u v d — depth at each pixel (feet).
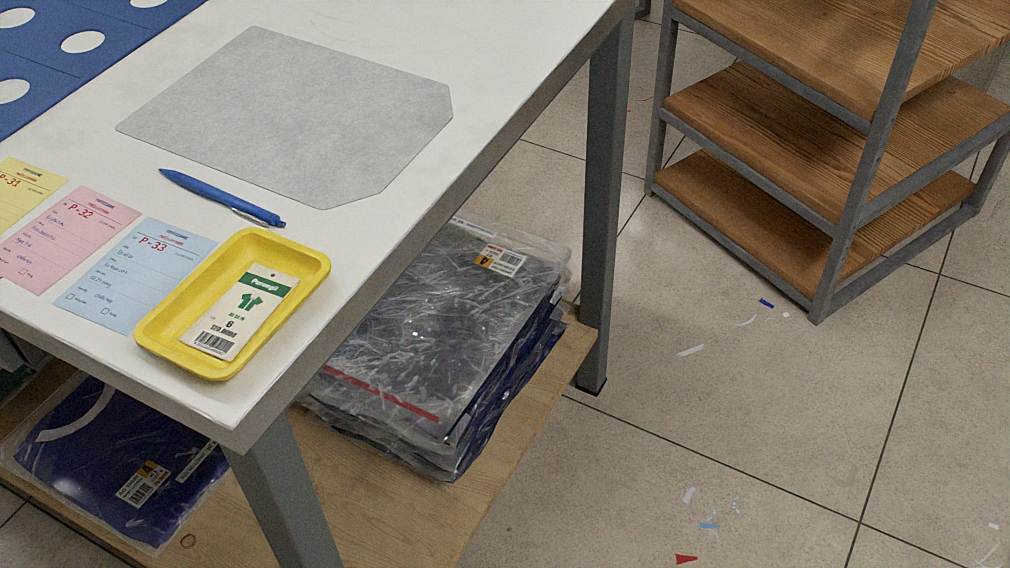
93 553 4.574
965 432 4.891
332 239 2.308
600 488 4.731
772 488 4.698
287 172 2.490
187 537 3.972
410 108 2.674
